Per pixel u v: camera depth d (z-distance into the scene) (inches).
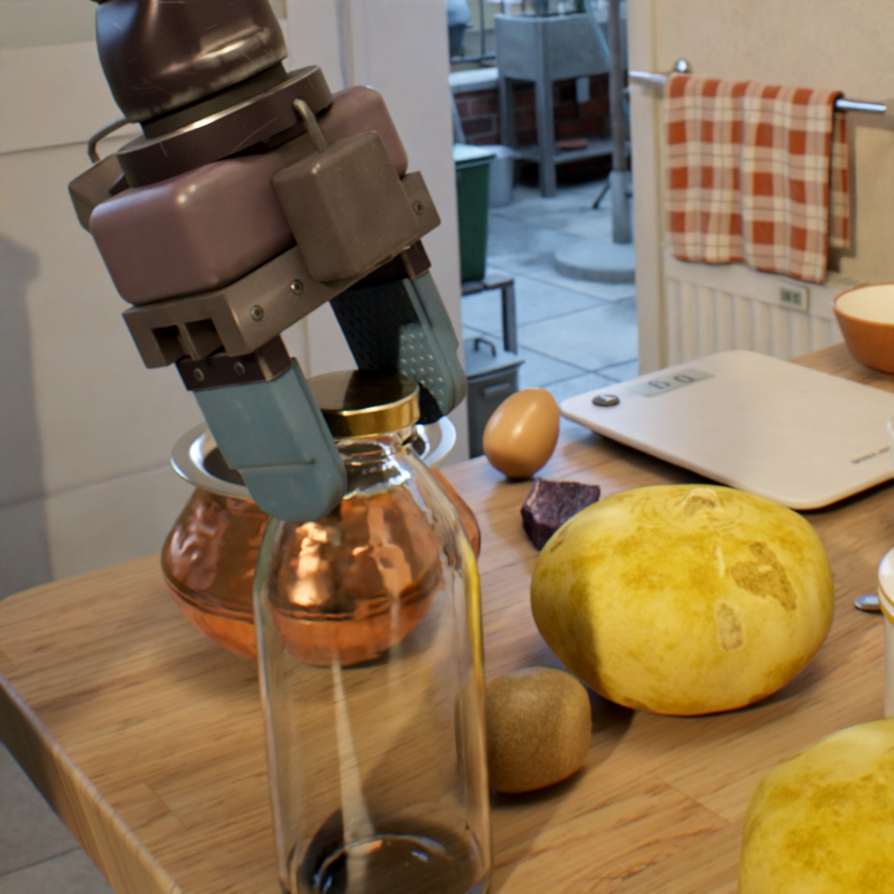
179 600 26.24
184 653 27.55
